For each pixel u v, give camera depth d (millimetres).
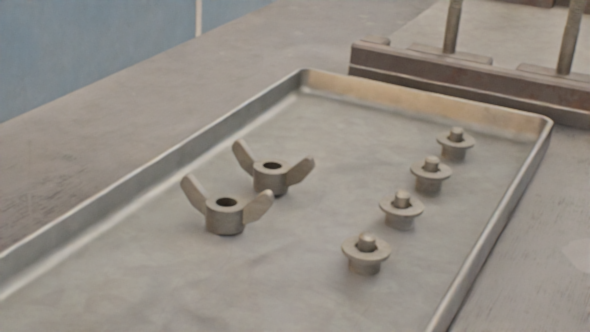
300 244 342
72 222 328
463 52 520
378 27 639
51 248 320
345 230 355
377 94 482
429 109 473
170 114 462
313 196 380
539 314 315
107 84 496
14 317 288
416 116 474
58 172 392
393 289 317
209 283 313
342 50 583
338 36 612
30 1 2177
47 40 2265
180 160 391
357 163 414
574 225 379
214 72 527
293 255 334
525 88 488
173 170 387
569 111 481
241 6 3187
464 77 501
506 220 368
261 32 608
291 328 292
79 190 378
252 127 445
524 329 306
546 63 551
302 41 596
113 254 327
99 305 297
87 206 334
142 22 2634
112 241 335
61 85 2357
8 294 299
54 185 380
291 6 676
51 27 2268
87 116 452
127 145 423
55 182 383
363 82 483
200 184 348
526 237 366
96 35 2445
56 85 2338
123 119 451
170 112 464
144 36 2660
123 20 2544
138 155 413
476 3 679
